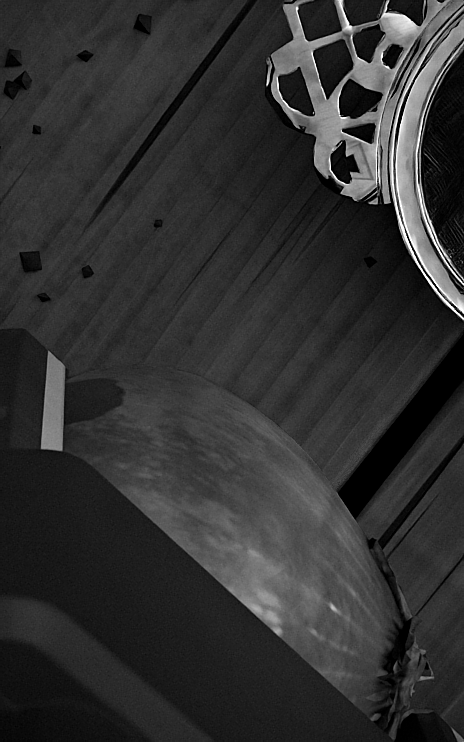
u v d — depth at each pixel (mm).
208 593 109
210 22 278
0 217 287
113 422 169
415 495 275
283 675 109
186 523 161
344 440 277
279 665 110
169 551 108
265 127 277
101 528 101
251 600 161
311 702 110
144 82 281
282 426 279
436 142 272
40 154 285
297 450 185
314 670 115
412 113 245
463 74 252
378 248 275
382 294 275
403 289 274
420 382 275
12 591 87
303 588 166
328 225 276
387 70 245
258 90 277
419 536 275
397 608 183
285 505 170
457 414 273
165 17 280
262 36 277
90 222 284
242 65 278
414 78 244
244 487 168
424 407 417
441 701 276
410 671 179
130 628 93
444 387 416
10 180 286
